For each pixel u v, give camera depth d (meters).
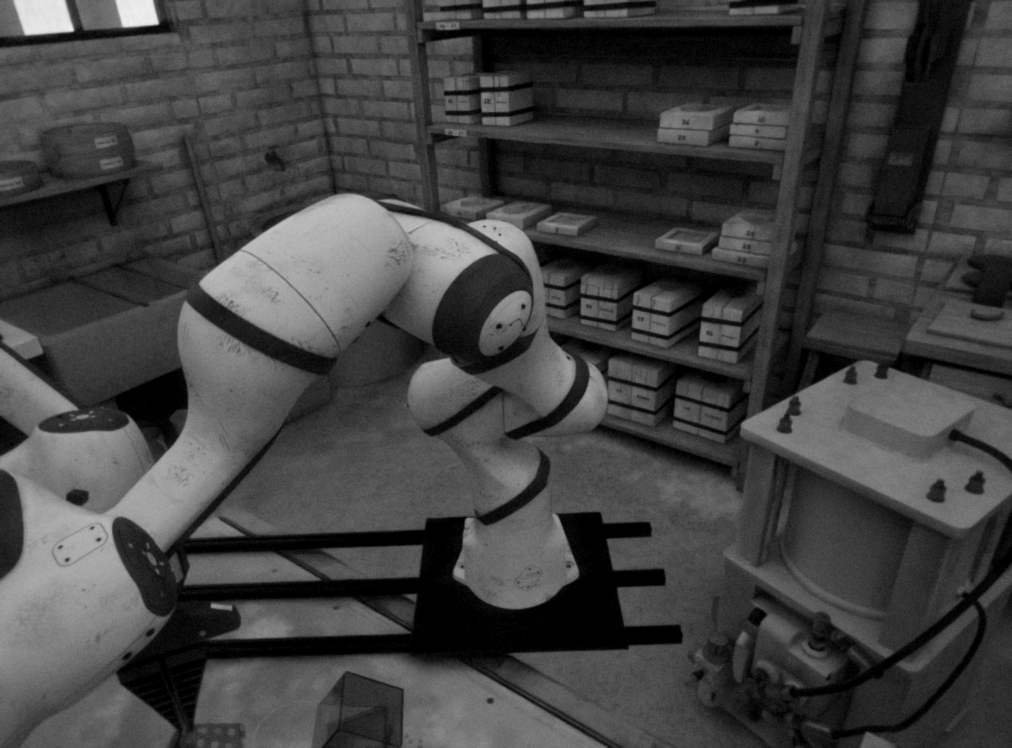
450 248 0.630
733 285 2.560
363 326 0.578
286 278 0.526
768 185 2.496
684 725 1.810
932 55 1.914
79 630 0.419
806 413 1.509
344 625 1.097
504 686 1.012
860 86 2.211
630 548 2.375
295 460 2.906
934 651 1.393
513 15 2.448
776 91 2.357
